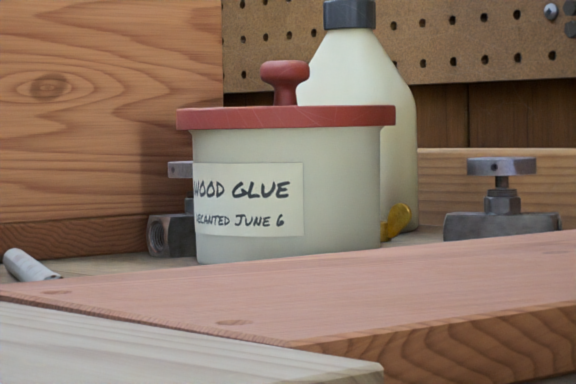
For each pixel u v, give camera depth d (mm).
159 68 701
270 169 575
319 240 577
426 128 918
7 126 646
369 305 339
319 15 959
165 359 261
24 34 652
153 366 254
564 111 831
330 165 578
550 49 808
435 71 878
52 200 661
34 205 655
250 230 578
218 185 587
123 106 687
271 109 567
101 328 302
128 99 689
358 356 297
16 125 649
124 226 687
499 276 396
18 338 290
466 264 430
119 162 685
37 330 301
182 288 382
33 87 655
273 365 252
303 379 240
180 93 709
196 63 716
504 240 512
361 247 589
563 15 801
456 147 898
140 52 694
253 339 295
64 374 247
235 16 1029
